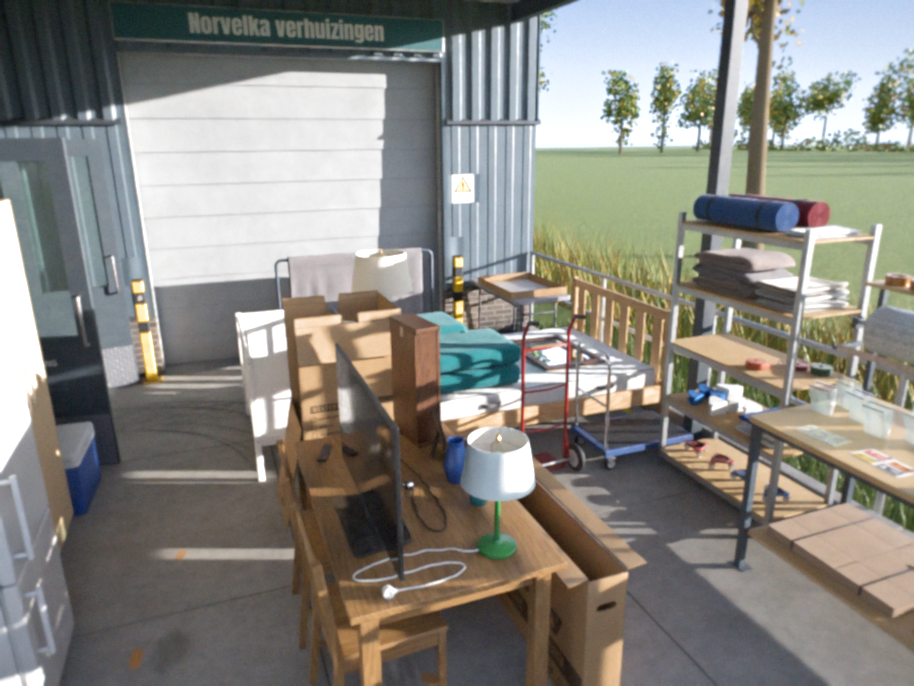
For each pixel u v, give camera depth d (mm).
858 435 3074
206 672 2870
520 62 6999
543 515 3075
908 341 3008
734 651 2959
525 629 3013
